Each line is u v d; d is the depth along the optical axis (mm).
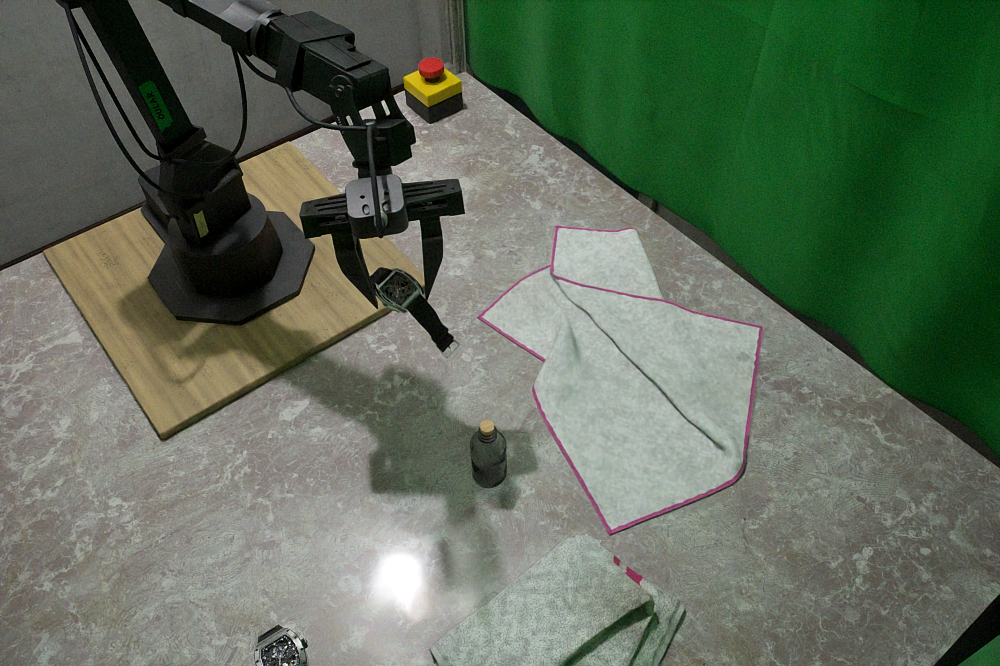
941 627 833
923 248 892
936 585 860
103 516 916
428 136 1331
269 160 1276
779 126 972
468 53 1434
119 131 2282
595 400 1000
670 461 951
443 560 880
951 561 876
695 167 1130
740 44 967
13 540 900
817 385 1019
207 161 1008
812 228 998
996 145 770
